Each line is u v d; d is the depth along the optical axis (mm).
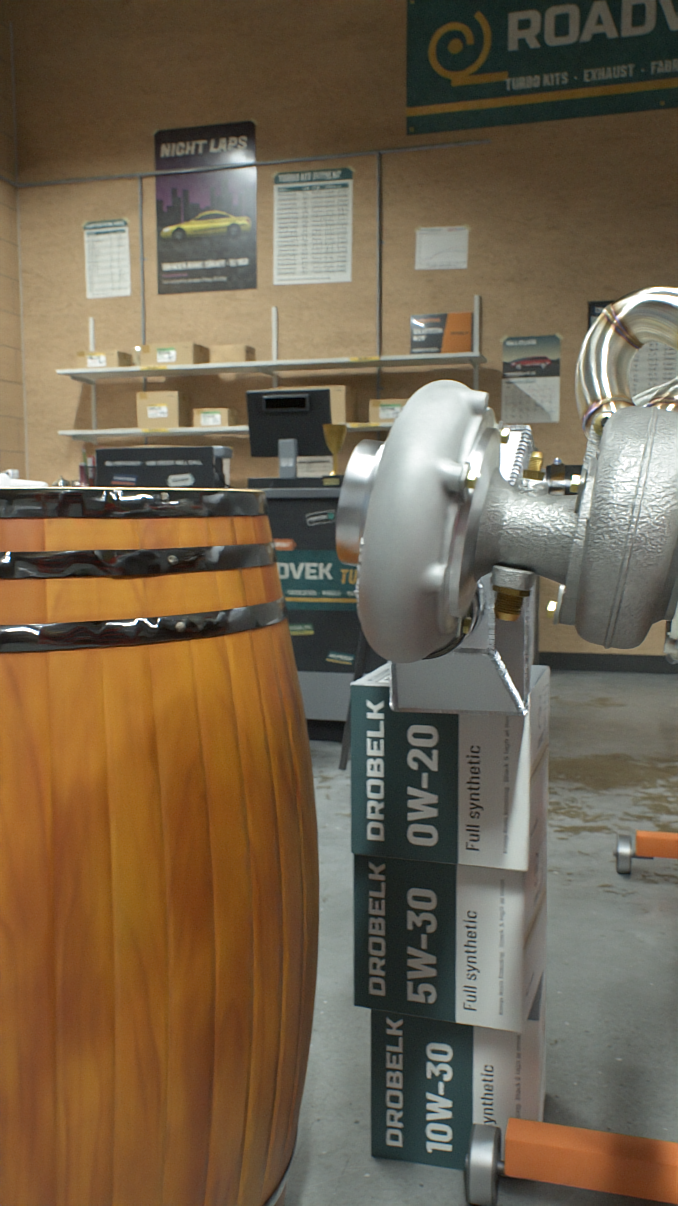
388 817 1298
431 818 1280
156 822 899
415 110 5502
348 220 5653
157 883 898
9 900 849
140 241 5958
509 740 1242
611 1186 1260
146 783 896
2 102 5998
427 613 747
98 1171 896
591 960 2018
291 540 3814
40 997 858
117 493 905
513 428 1060
